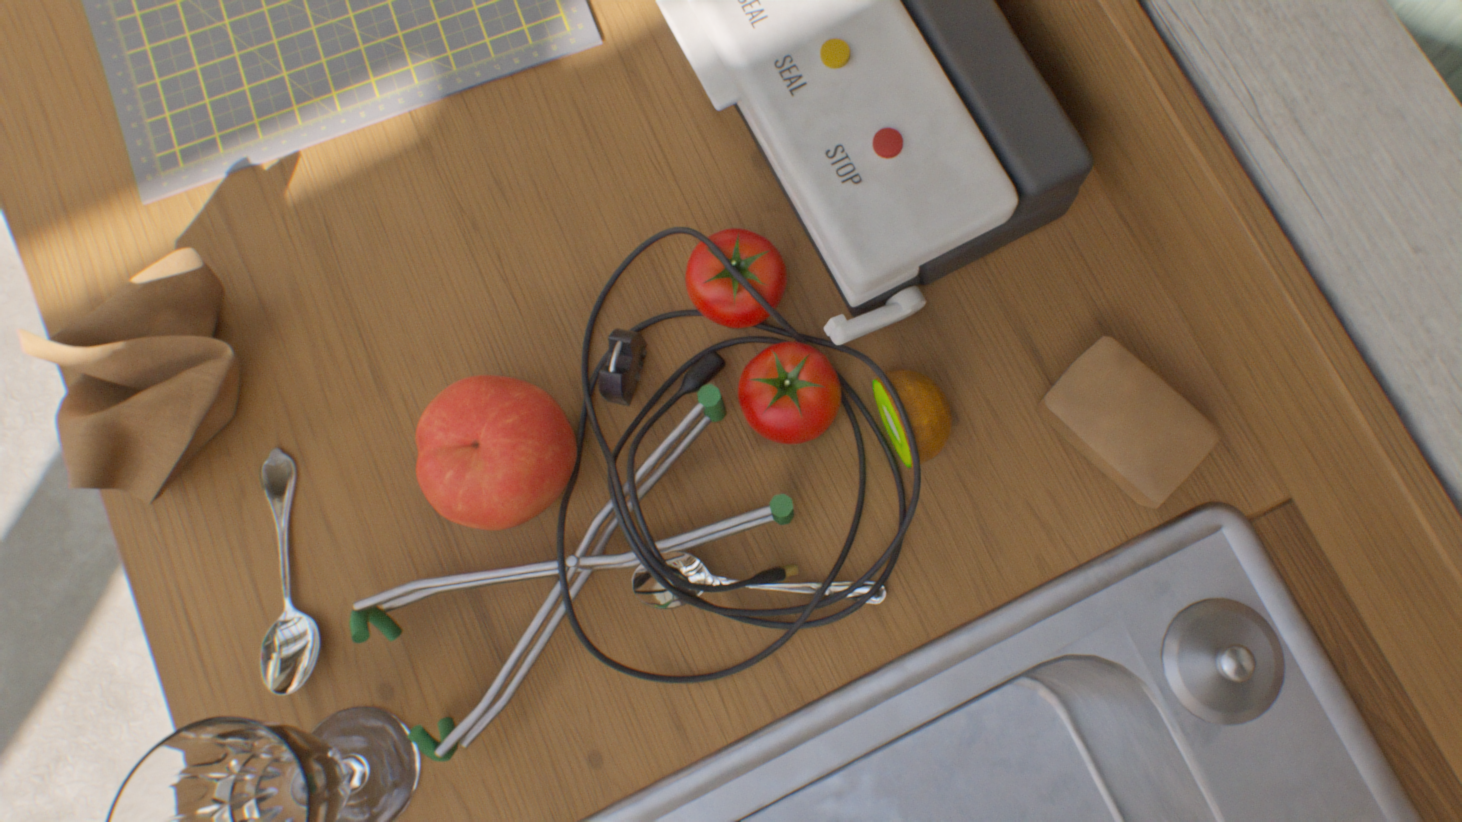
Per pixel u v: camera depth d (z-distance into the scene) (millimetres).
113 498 595
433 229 636
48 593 1459
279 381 612
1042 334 622
